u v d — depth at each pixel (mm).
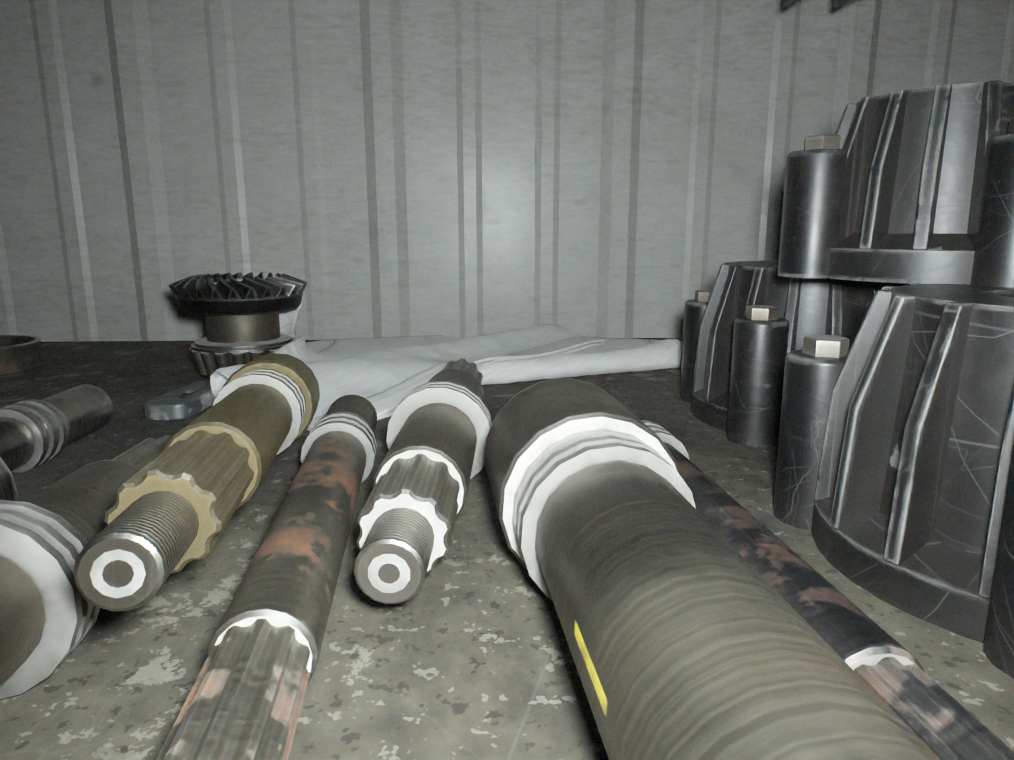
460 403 290
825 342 248
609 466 181
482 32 680
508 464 207
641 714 105
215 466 187
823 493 250
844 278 285
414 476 210
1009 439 179
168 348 630
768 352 343
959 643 187
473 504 279
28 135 677
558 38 684
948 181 263
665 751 96
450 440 249
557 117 698
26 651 155
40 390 469
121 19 655
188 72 673
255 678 135
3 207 689
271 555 180
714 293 400
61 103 671
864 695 96
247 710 127
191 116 681
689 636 110
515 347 568
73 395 349
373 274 719
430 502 200
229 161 689
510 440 217
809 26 695
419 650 183
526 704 163
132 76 665
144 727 155
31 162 682
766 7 689
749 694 95
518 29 681
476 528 257
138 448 256
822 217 289
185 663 178
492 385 487
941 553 201
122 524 142
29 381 496
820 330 355
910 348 214
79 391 356
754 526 197
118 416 406
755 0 687
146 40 664
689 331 434
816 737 86
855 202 290
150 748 149
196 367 511
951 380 197
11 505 167
